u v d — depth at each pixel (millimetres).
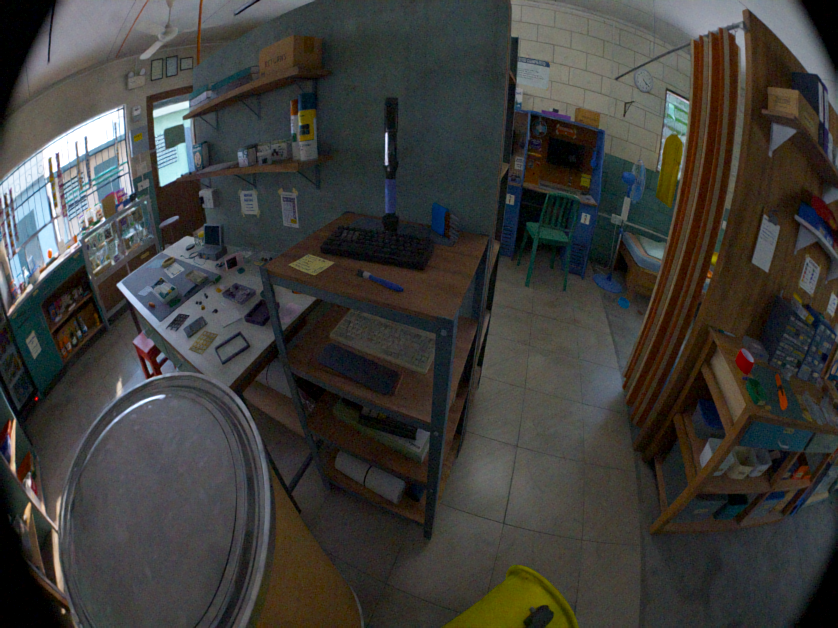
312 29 757
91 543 139
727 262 766
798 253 502
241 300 975
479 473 1334
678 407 1068
